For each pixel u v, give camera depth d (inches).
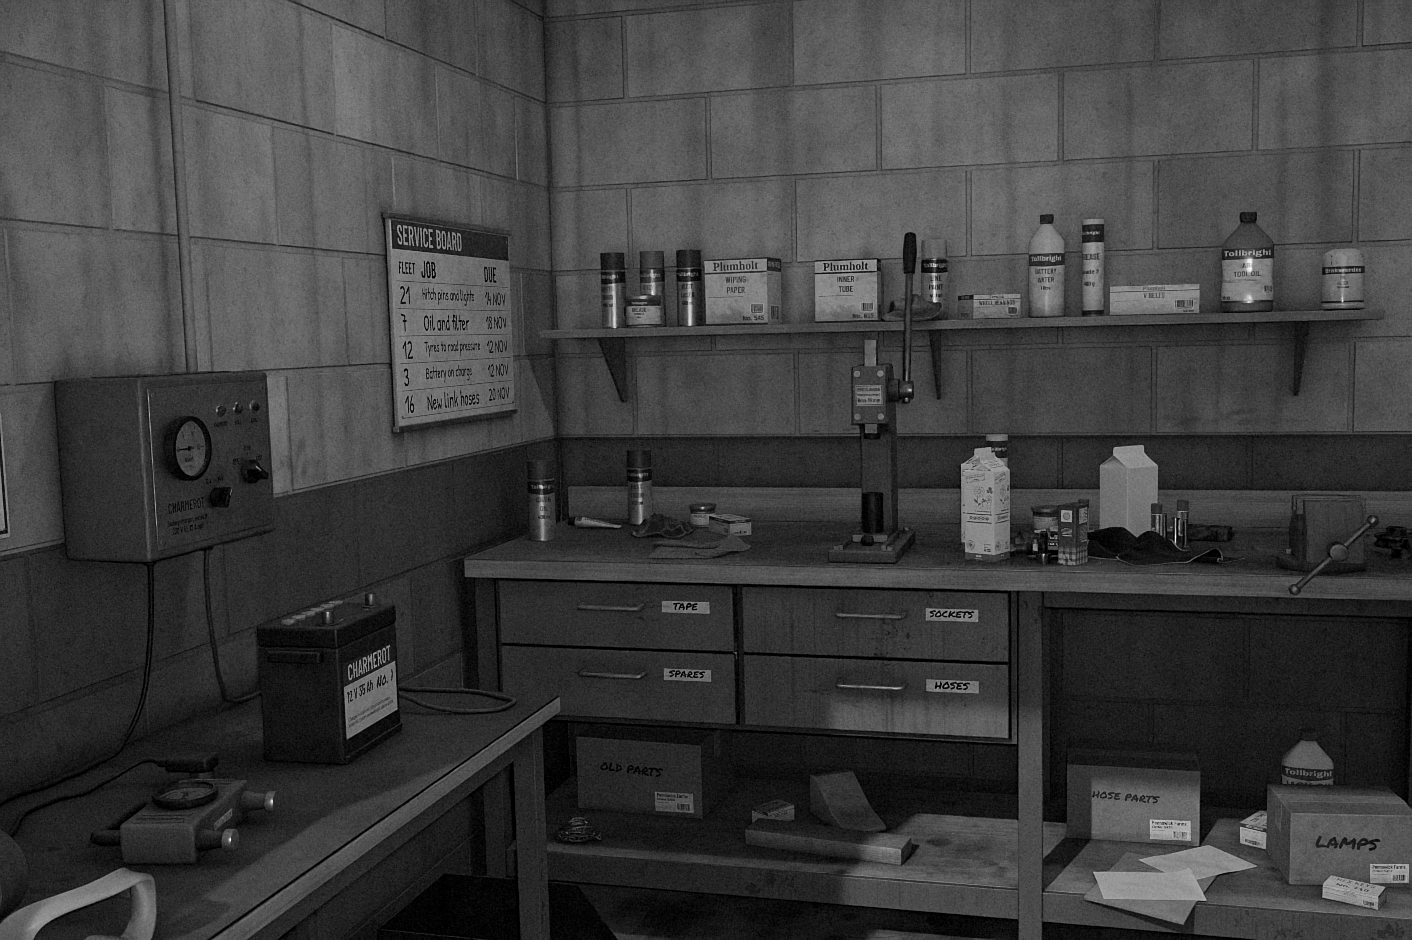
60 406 78.40
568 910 118.44
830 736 149.03
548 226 150.34
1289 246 132.27
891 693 119.02
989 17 137.00
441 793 76.73
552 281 151.56
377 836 69.87
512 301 141.11
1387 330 130.73
